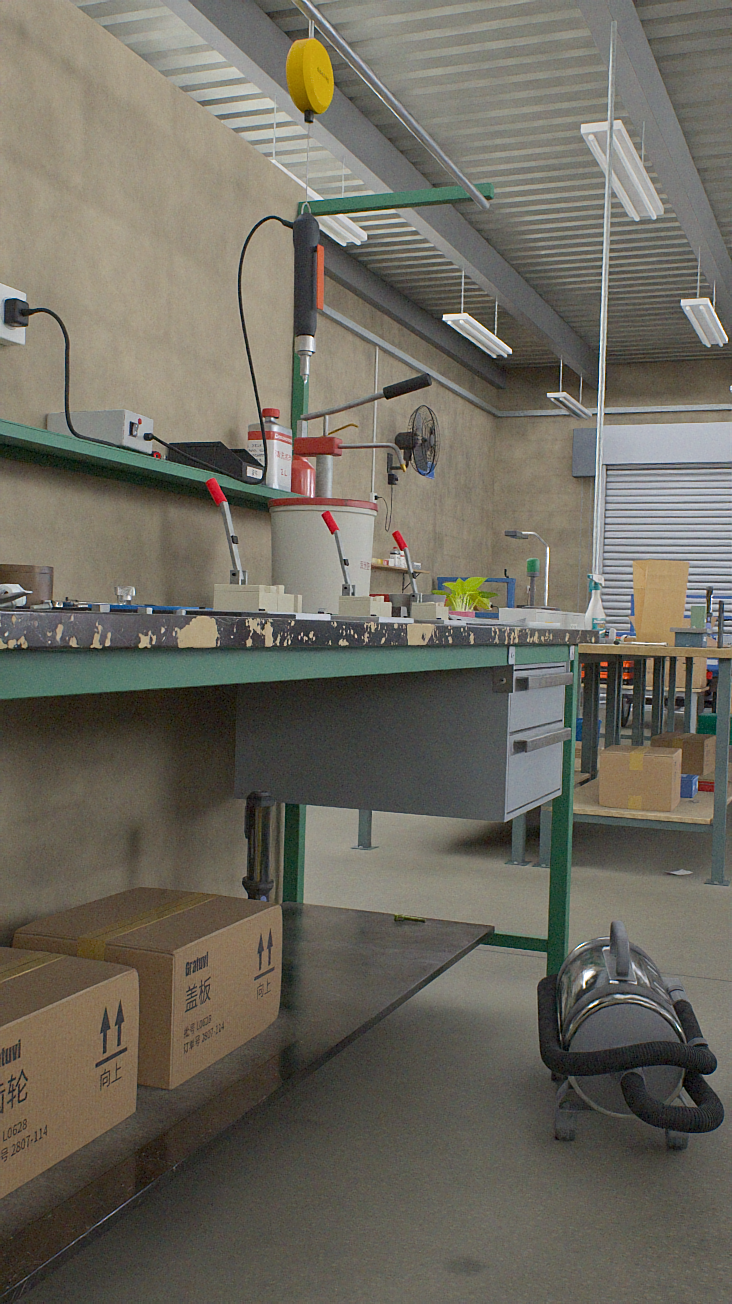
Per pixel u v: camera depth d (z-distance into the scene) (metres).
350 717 2.483
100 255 2.319
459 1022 2.759
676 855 4.924
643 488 14.101
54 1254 1.346
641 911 3.915
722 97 7.072
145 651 1.172
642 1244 1.783
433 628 1.792
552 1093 2.353
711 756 5.923
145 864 2.540
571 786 2.844
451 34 6.424
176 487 2.568
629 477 14.154
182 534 2.628
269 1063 1.948
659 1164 2.053
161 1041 1.826
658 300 11.434
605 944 2.409
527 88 7.032
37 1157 1.529
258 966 2.069
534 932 3.601
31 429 1.874
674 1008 2.328
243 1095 1.814
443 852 4.833
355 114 7.339
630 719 12.555
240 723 2.570
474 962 3.258
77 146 2.242
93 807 2.363
